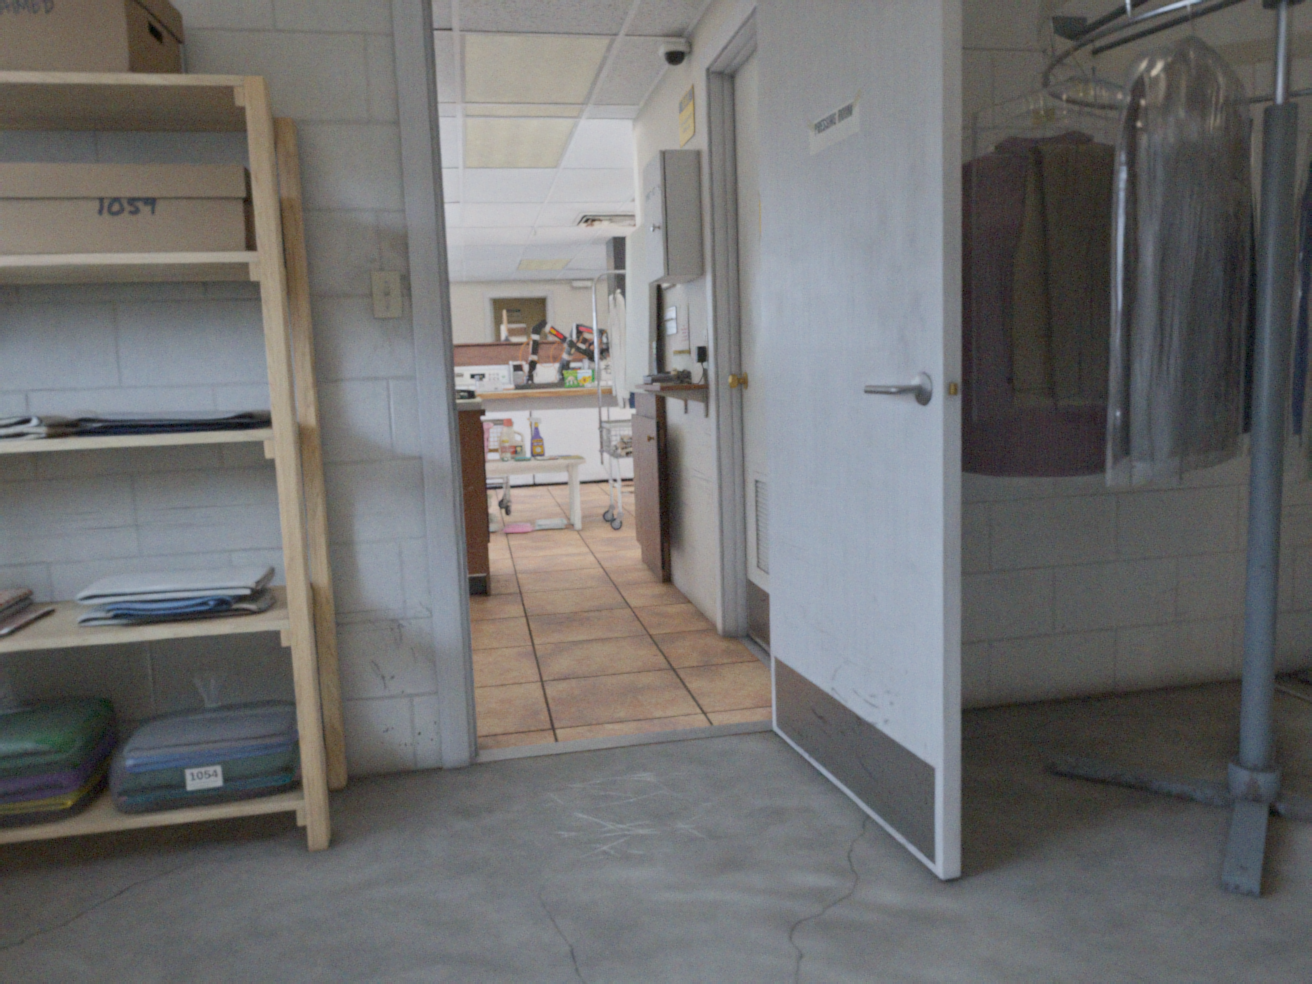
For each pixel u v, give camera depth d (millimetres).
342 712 2474
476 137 5184
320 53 2302
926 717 1906
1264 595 2083
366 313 2388
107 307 2277
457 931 1799
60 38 1860
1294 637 3015
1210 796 2188
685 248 3672
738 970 1652
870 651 2113
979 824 2135
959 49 1710
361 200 2356
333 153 2332
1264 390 2038
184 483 2353
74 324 2268
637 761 2546
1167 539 2890
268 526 2401
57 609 2230
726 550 3628
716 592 3714
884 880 1920
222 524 2380
